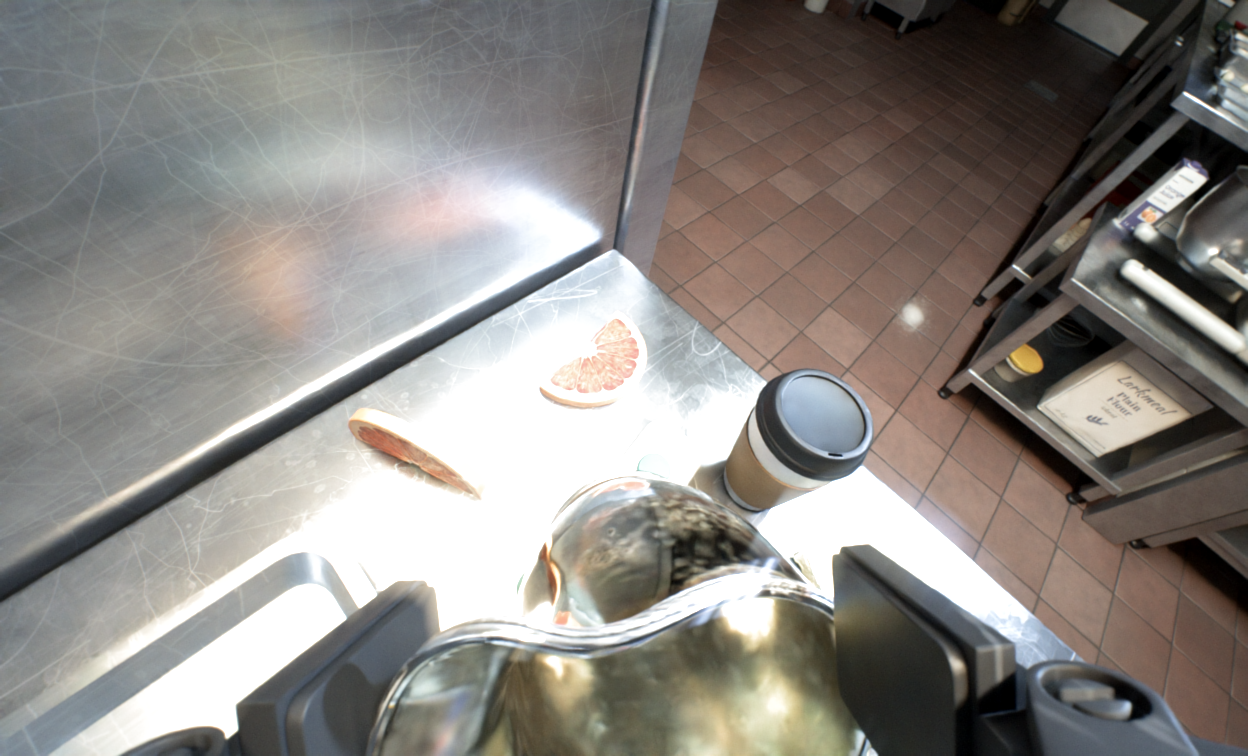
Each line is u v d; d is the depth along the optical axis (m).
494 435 0.318
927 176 2.417
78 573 0.232
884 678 0.071
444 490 0.292
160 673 0.215
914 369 1.654
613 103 0.321
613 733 0.125
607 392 0.342
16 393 0.178
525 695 0.110
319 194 0.219
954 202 2.331
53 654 0.213
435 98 0.229
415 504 0.285
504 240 0.336
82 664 0.213
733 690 0.133
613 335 0.370
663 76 0.338
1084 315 1.578
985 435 1.557
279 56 0.172
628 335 0.373
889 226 2.097
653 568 0.086
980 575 0.330
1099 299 1.122
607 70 0.297
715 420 0.357
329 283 0.255
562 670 0.134
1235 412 1.039
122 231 0.172
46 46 0.127
